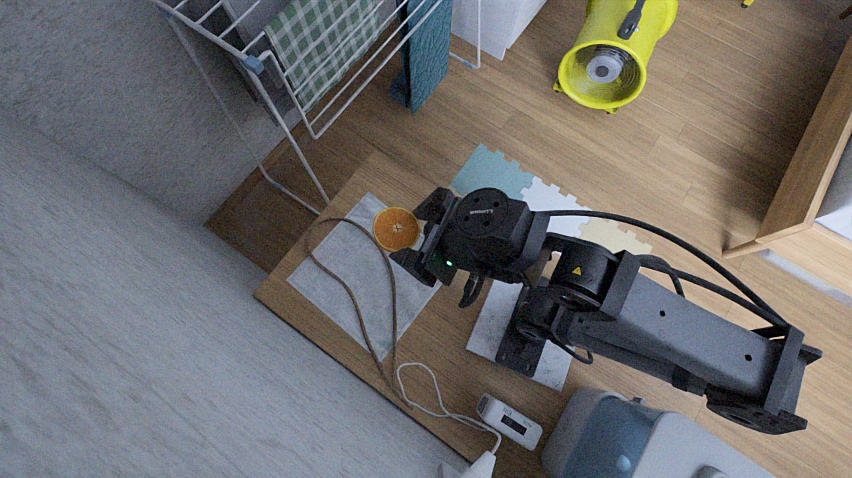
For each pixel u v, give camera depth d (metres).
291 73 0.912
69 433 0.151
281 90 1.264
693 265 1.592
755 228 1.644
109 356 0.220
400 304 0.726
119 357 0.226
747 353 0.363
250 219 1.618
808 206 1.247
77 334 0.219
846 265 1.258
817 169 1.322
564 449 0.581
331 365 0.637
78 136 0.976
